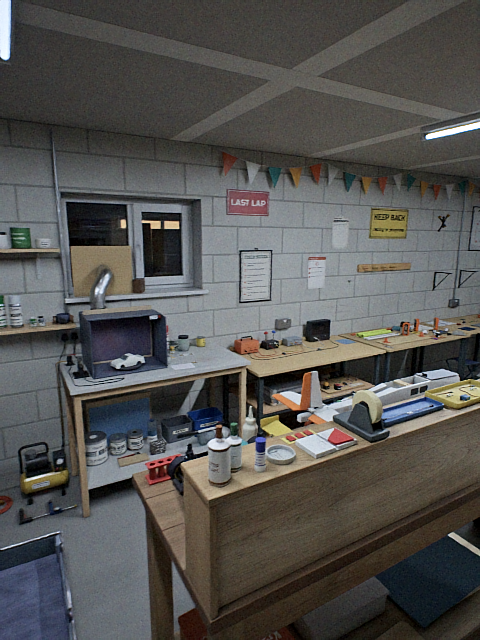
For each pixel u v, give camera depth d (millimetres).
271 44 1465
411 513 1238
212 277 3304
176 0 1195
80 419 2411
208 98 2046
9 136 2461
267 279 3562
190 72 1722
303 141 2956
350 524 1101
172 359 2938
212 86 1881
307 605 1078
